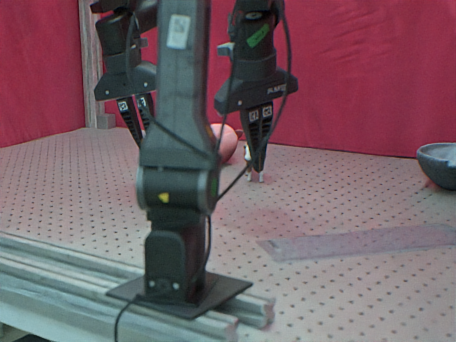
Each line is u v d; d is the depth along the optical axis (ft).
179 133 2.697
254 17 3.584
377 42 5.052
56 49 6.443
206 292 2.889
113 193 4.780
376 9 4.990
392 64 5.030
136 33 4.230
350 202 4.313
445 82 4.847
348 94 5.327
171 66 2.645
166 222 2.791
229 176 5.003
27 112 6.387
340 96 5.369
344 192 4.505
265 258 3.568
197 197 2.711
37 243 3.644
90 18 6.438
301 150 5.576
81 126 6.910
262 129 3.945
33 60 6.315
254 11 3.645
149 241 2.765
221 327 2.687
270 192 4.596
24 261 3.421
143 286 2.980
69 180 5.150
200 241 2.835
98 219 4.289
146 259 2.801
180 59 2.626
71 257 3.480
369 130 5.288
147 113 2.724
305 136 5.635
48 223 4.274
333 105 5.420
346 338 2.767
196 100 2.655
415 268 3.348
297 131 5.664
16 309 3.469
